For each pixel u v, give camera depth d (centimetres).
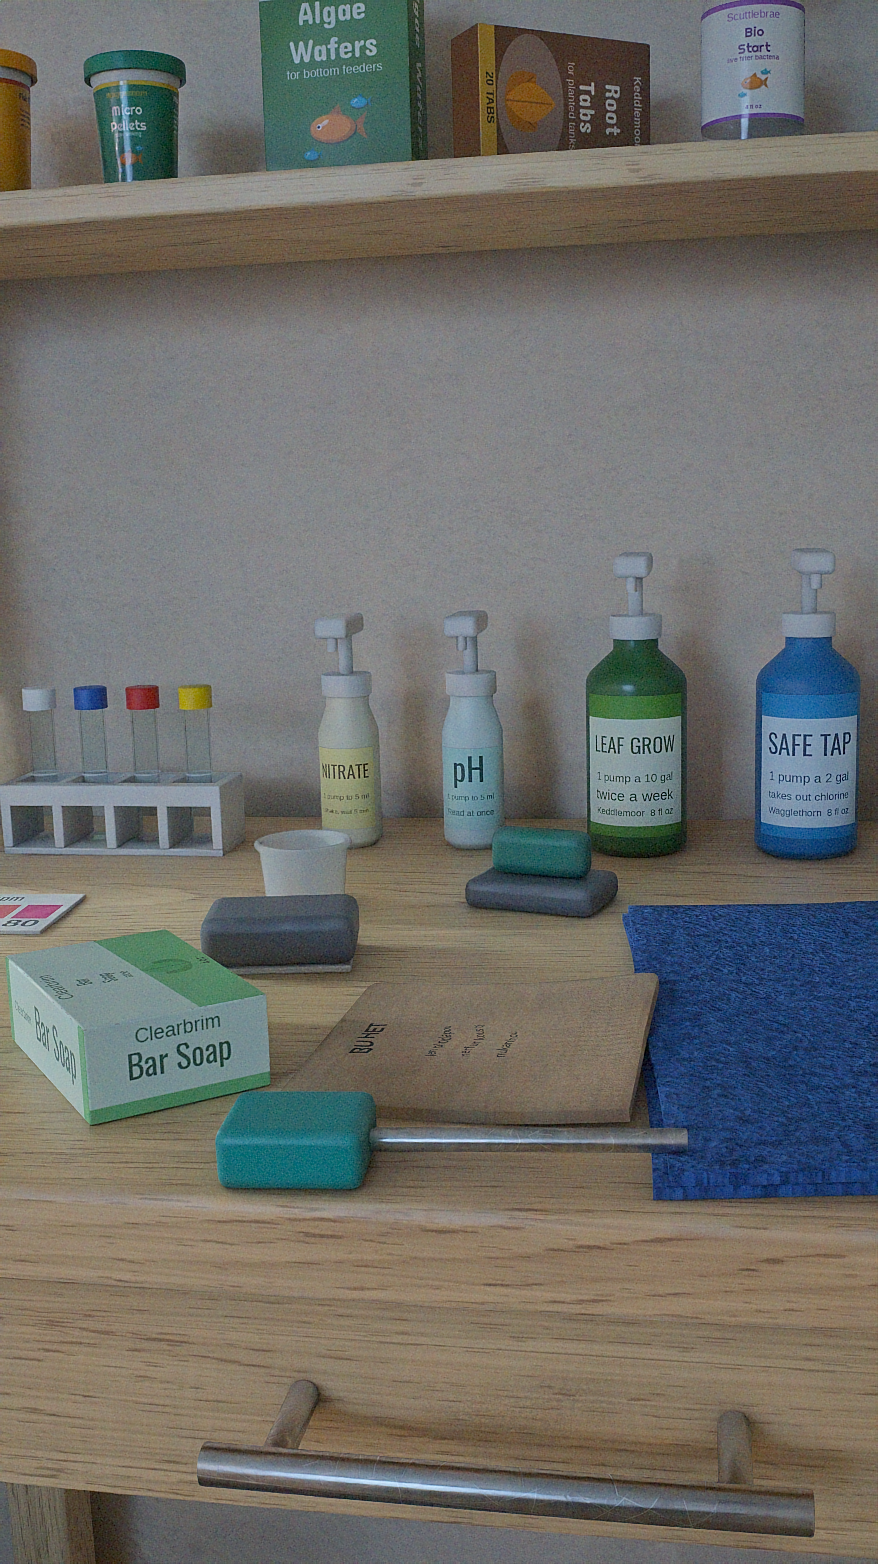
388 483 90.9
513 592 90.7
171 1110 48.4
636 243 85.9
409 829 89.4
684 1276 40.1
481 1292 41.2
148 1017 47.7
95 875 80.3
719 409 86.8
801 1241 39.3
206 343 91.2
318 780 95.0
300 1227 41.7
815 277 84.6
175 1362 46.4
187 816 87.2
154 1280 42.8
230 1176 42.3
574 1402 44.4
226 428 91.9
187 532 93.5
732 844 83.1
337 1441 46.0
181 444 92.6
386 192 71.2
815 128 83.2
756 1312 39.9
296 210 72.8
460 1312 44.5
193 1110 48.4
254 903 64.2
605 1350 43.9
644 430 87.7
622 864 79.3
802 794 78.2
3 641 96.9
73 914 72.6
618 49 76.2
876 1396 42.7
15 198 74.3
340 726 83.5
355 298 89.2
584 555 89.6
